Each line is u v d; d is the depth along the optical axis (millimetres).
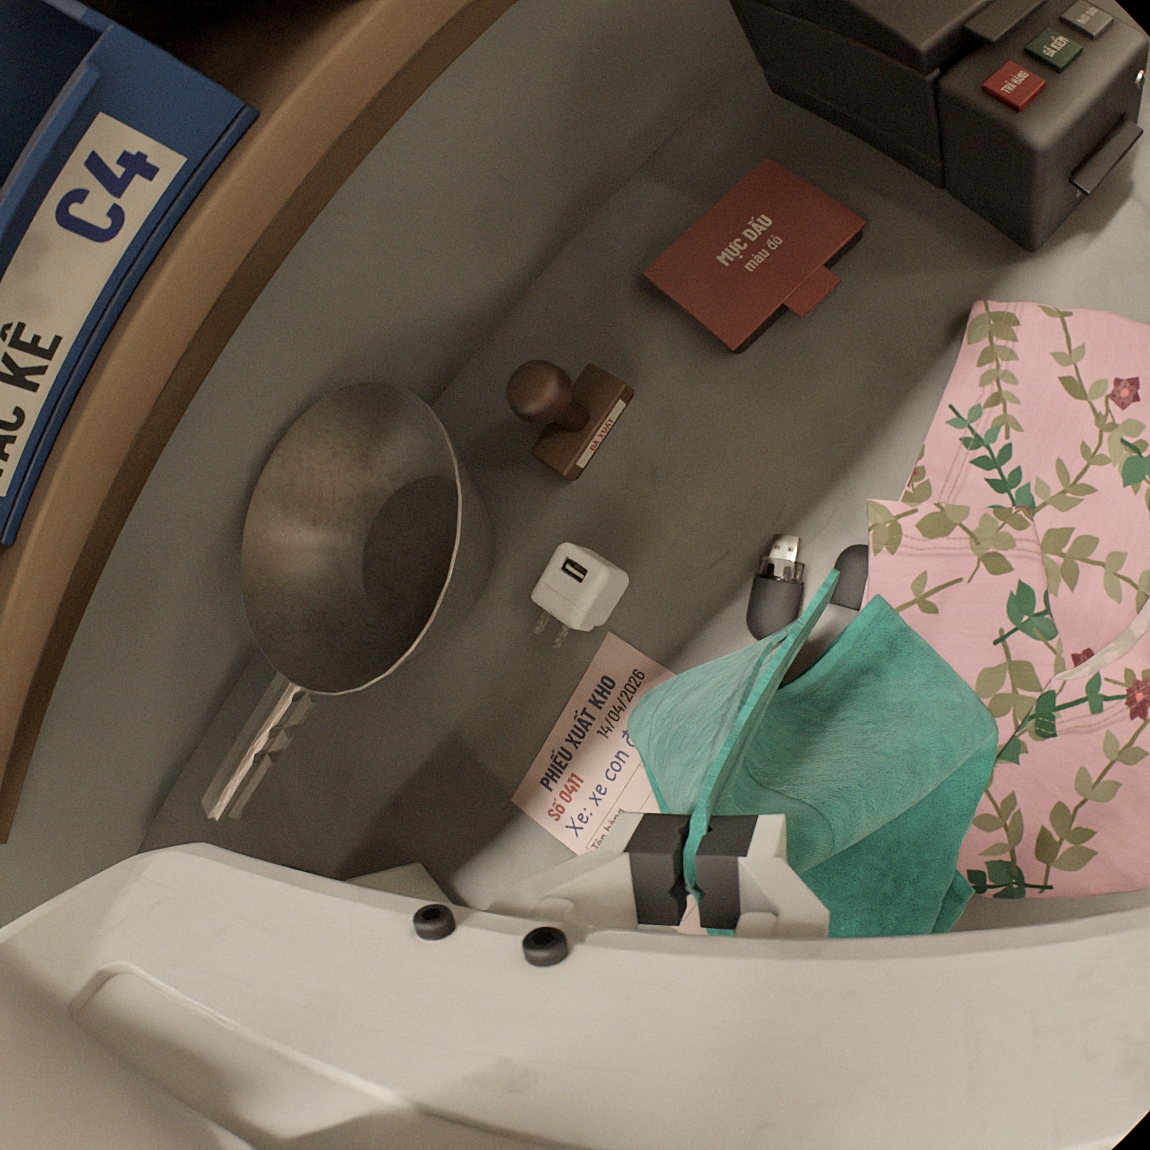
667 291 345
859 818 175
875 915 253
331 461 404
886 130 276
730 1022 66
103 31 73
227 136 104
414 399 337
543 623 350
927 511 278
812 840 160
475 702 385
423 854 388
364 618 418
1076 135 187
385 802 407
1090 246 247
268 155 107
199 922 96
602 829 337
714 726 189
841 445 307
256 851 462
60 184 88
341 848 420
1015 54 188
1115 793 205
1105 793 208
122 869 108
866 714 236
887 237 304
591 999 74
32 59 146
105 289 111
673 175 371
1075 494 242
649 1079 60
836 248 303
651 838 125
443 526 408
